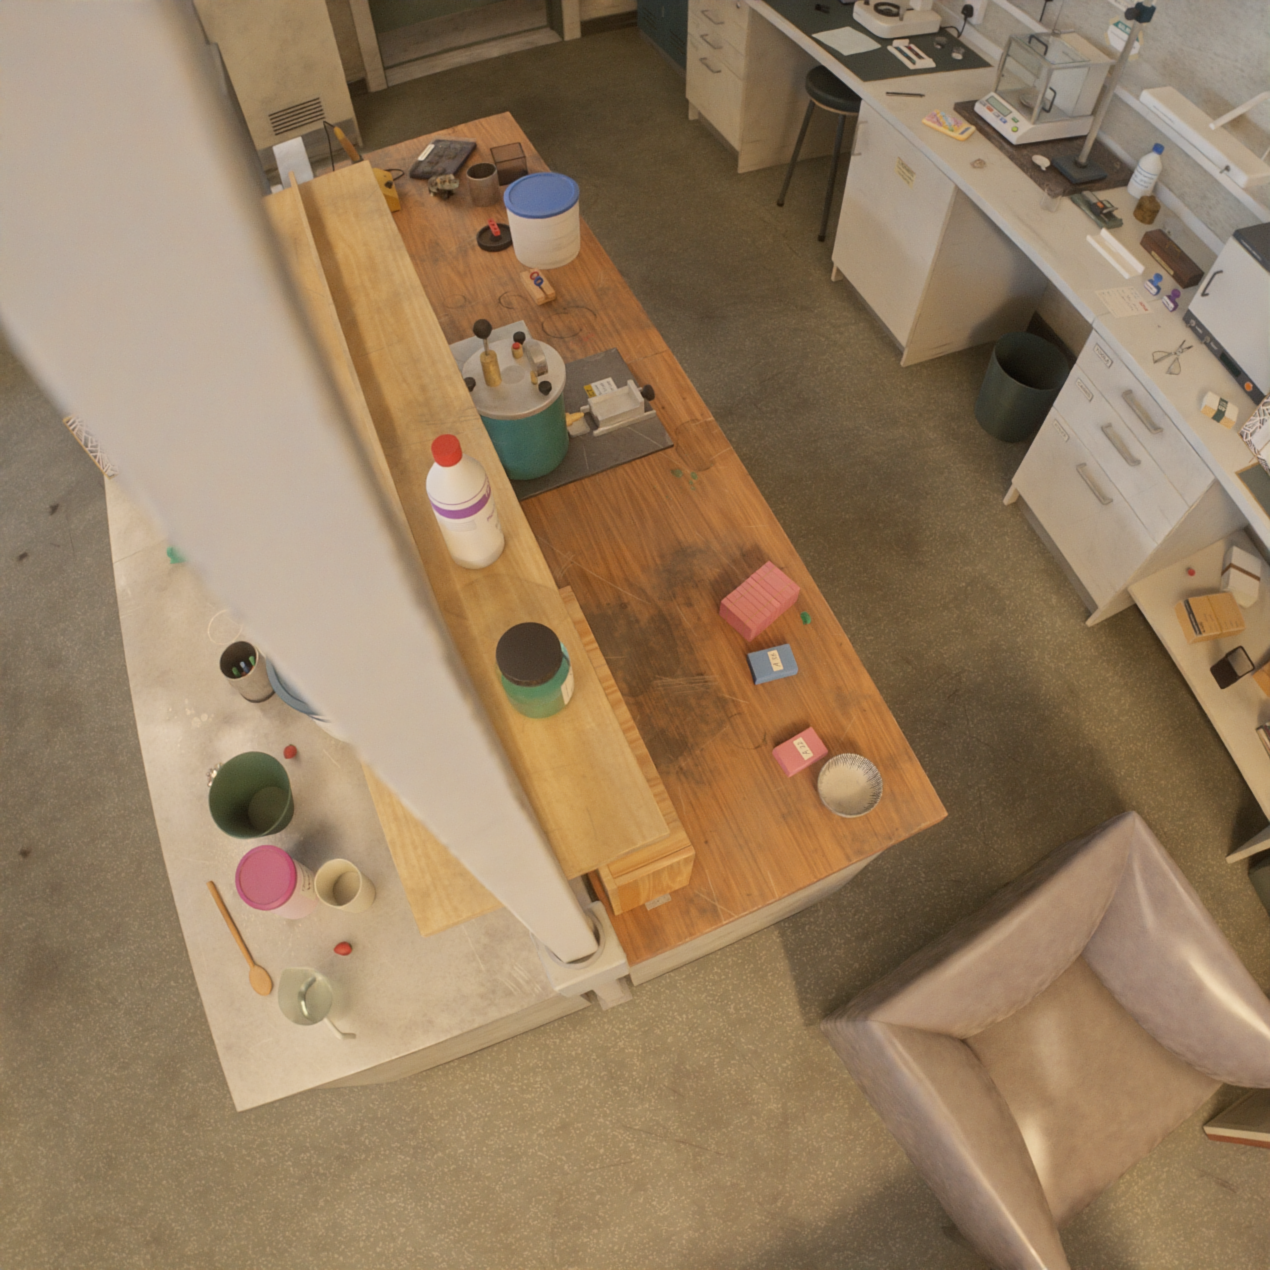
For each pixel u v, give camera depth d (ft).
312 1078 4.064
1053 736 7.938
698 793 4.721
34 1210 6.035
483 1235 6.153
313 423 0.594
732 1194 6.311
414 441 4.011
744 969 7.104
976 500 9.056
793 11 8.665
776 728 4.874
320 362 0.594
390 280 4.496
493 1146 6.477
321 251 4.631
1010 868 7.420
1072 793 7.698
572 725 3.423
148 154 0.371
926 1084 4.565
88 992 6.884
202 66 0.370
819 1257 6.064
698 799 4.707
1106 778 7.751
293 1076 4.063
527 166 7.030
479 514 3.383
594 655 4.215
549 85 12.559
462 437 4.016
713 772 4.770
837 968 7.093
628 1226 6.203
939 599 8.553
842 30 8.468
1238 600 7.584
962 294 9.017
